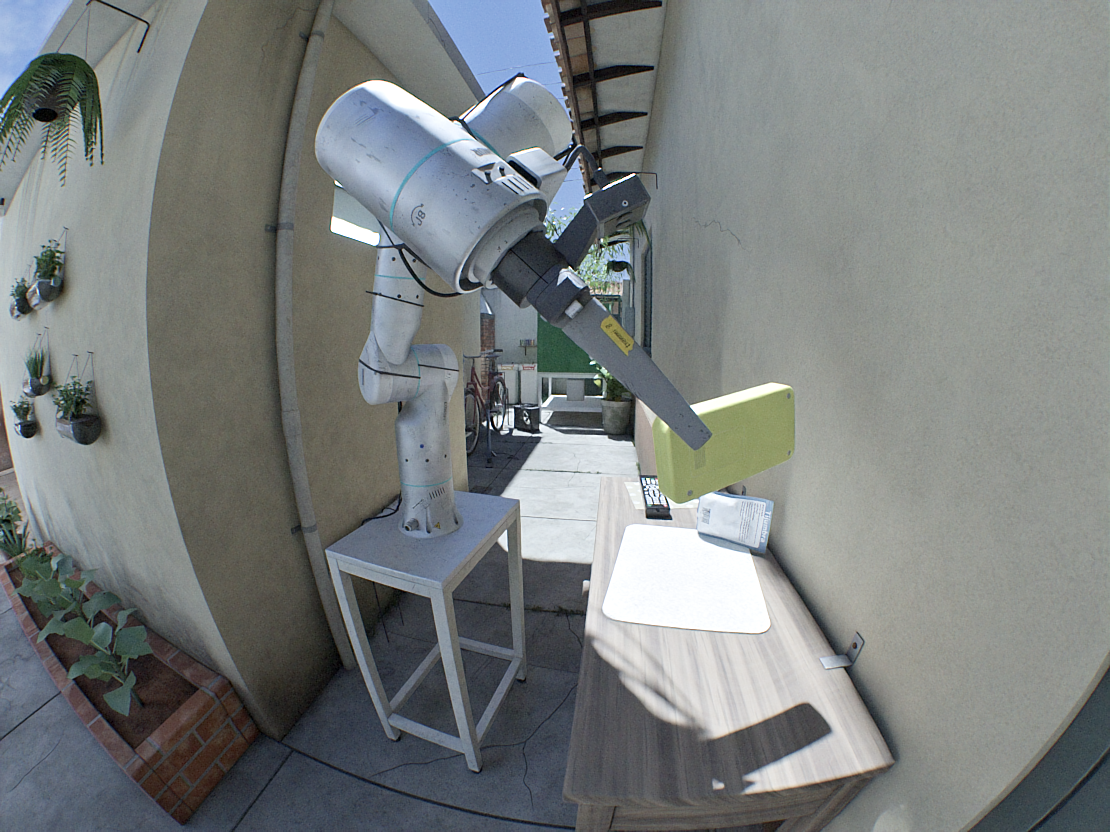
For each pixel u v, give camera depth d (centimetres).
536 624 154.9
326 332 117.4
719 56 71.9
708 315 117.5
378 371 71.3
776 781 22.1
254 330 86.1
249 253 79.4
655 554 62.4
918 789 16.2
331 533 123.4
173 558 67.4
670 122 159.5
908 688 23.1
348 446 134.2
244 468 85.5
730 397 29.7
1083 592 8.5
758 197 67.1
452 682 75.2
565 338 518.4
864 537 36.4
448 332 221.4
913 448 29.1
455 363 84.3
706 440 26.7
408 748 90.7
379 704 87.2
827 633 40.5
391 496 166.0
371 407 148.7
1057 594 10.6
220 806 52.1
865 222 34.1
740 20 52.5
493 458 387.3
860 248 36.2
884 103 24.1
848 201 36.7
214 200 63.7
